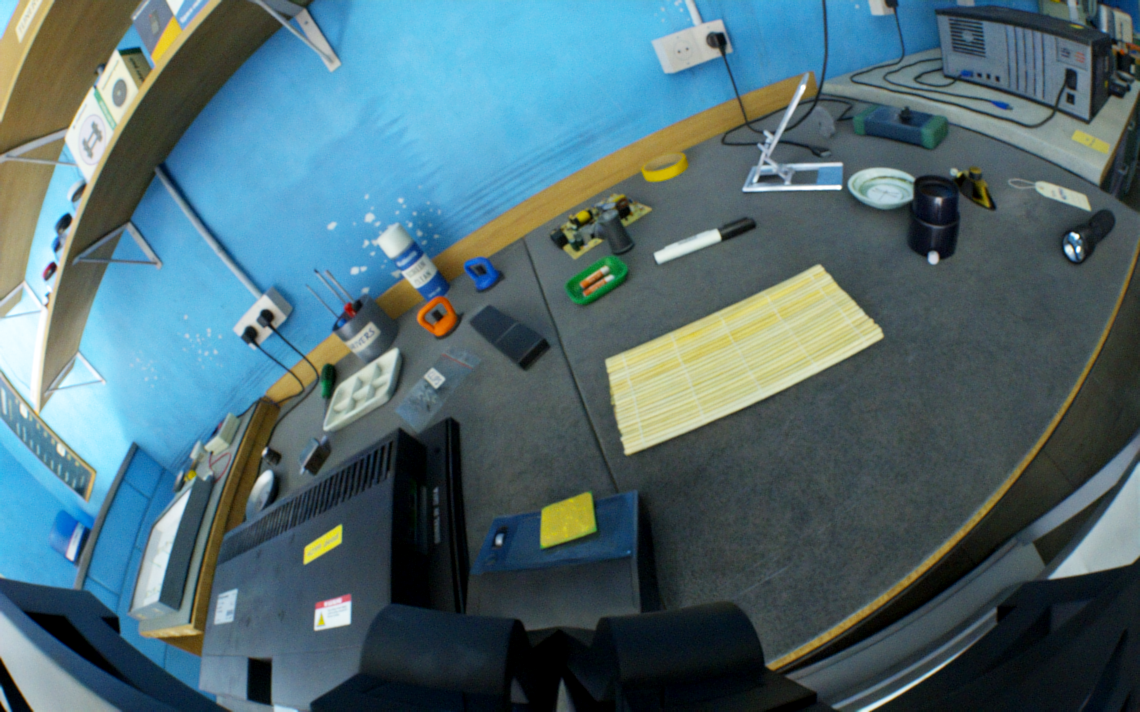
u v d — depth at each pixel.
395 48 0.496
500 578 0.224
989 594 0.390
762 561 0.212
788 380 0.287
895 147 0.445
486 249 0.756
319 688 0.177
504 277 0.650
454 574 0.278
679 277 0.450
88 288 0.376
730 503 0.251
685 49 0.595
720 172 0.597
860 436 0.235
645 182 0.688
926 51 0.672
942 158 0.381
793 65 0.686
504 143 0.665
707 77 0.675
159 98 0.249
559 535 0.237
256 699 0.182
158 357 0.613
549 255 0.637
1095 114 0.198
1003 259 0.246
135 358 0.577
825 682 0.466
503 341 0.482
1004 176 0.301
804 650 0.166
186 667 0.431
